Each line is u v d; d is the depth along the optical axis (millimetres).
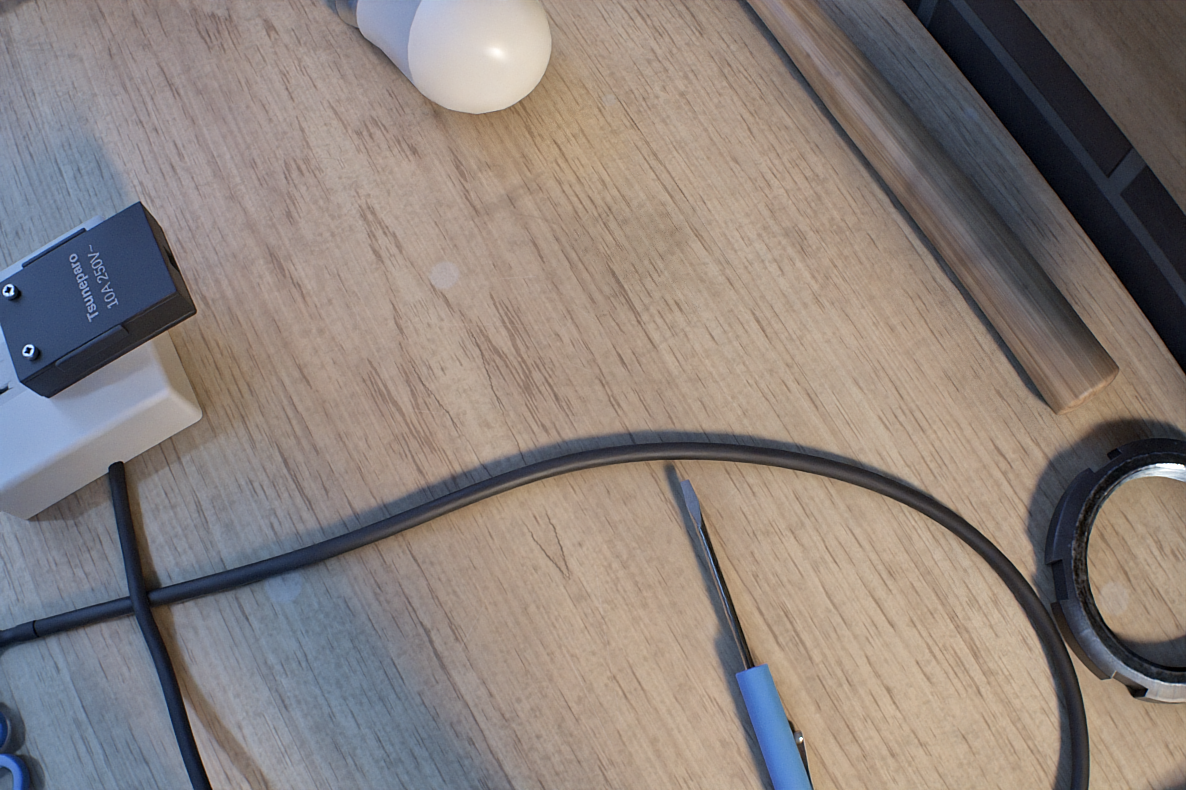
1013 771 352
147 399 360
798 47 419
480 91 393
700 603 371
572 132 427
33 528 380
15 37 449
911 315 403
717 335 401
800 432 389
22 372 340
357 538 372
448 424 391
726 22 443
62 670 364
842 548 377
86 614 364
